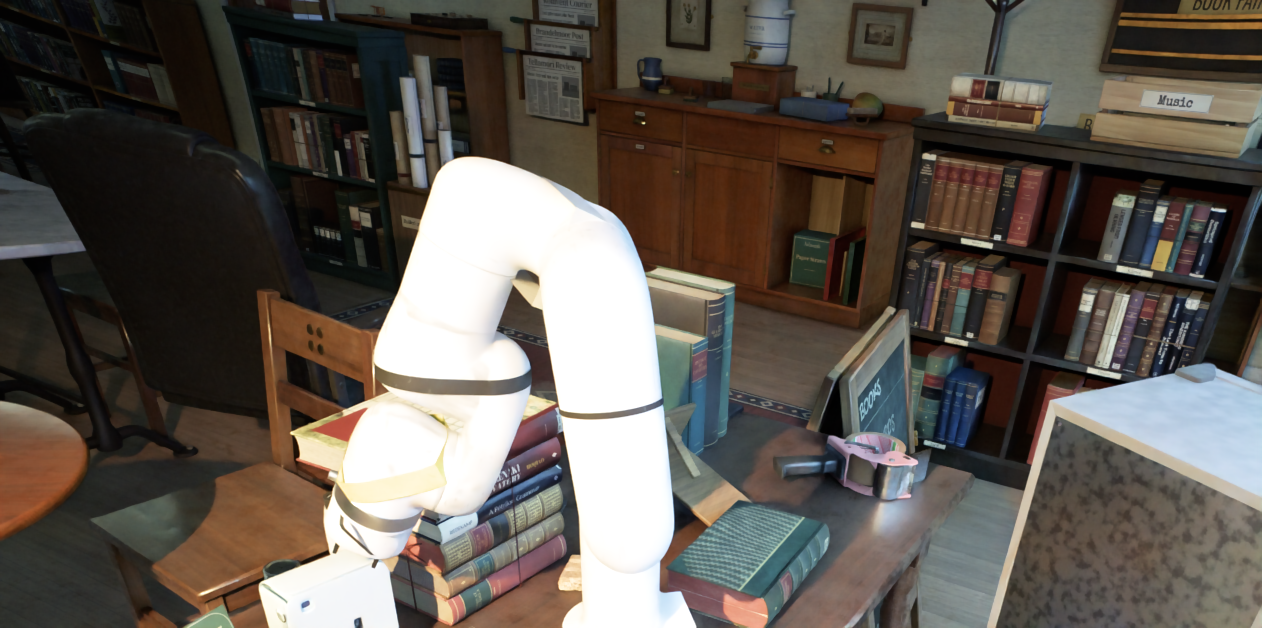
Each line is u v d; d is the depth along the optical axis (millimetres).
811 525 1260
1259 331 4235
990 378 3418
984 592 2695
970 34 4242
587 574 911
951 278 3054
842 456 1458
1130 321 2849
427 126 4239
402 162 4295
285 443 2056
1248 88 2655
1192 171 2571
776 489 1463
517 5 5262
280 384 1982
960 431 3278
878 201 4370
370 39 4098
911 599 2291
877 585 1243
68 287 2959
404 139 4252
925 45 4352
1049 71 4159
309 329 1854
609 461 719
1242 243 2603
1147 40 3929
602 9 4929
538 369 3932
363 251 4652
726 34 4773
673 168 4752
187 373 2226
